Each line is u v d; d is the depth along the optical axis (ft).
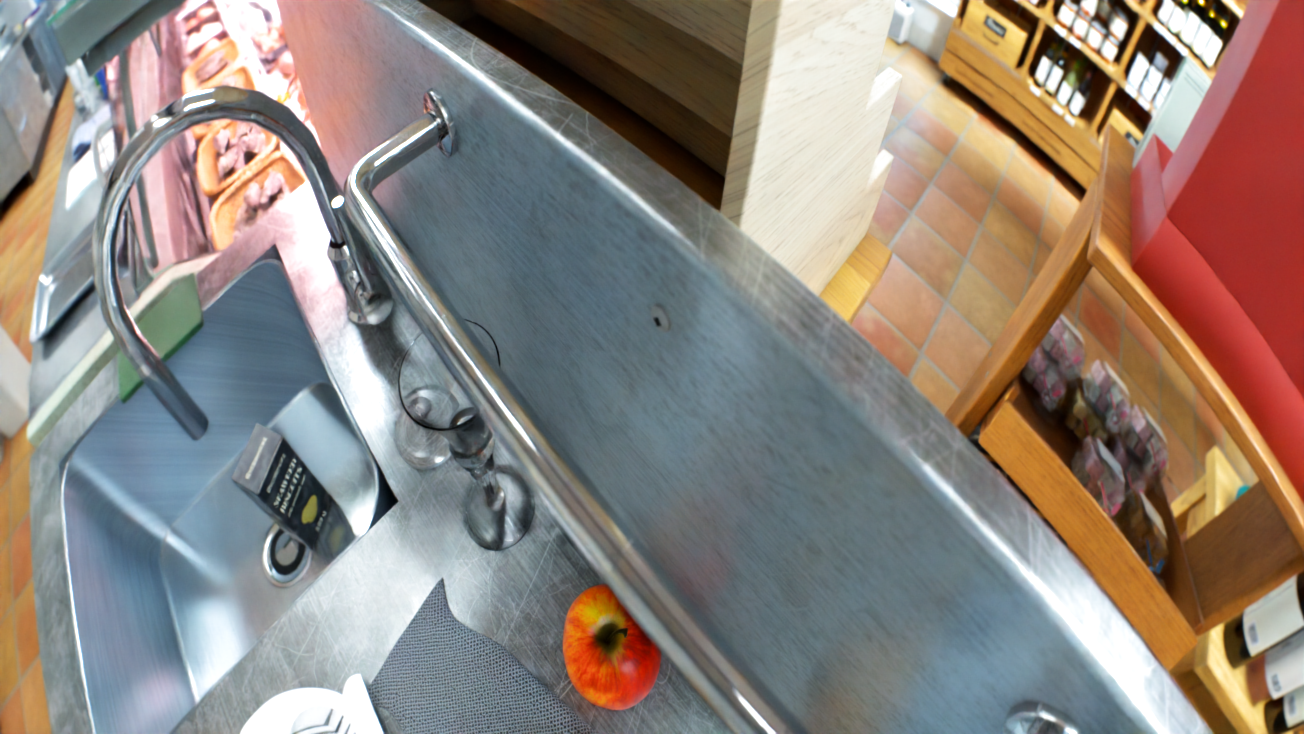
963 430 1.953
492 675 1.152
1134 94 5.769
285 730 0.879
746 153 0.614
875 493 0.423
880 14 0.688
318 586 1.226
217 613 1.718
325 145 1.864
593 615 1.057
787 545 0.582
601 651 1.030
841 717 0.697
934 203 6.941
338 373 1.560
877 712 0.603
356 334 1.638
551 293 0.752
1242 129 0.606
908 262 6.250
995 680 0.392
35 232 6.493
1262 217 0.627
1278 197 0.568
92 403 1.422
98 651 1.077
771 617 0.713
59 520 1.165
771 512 0.575
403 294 0.567
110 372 1.501
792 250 0.935
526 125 0.575
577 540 0.446
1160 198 0.952
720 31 0.755
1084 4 5.906
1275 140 0.531
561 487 0.454
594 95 1.774
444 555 1.303
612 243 0.560
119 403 1.463
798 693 0.779
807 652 0.678
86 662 0.988
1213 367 0.880
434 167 0.893
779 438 0.497
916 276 6.144
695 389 0.575
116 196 0.804
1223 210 0.726
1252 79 0.536
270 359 2.051
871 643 0.538
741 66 1.006
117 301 0.910
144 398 1.563
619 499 0.976
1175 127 1.124
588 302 0.674
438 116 0.730
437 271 1.240
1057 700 0.333
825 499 0.484
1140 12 5.038
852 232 1.301
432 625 1.198
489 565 1.300
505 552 1.320
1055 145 7.519
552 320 0.799
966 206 7.006
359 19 0.847
